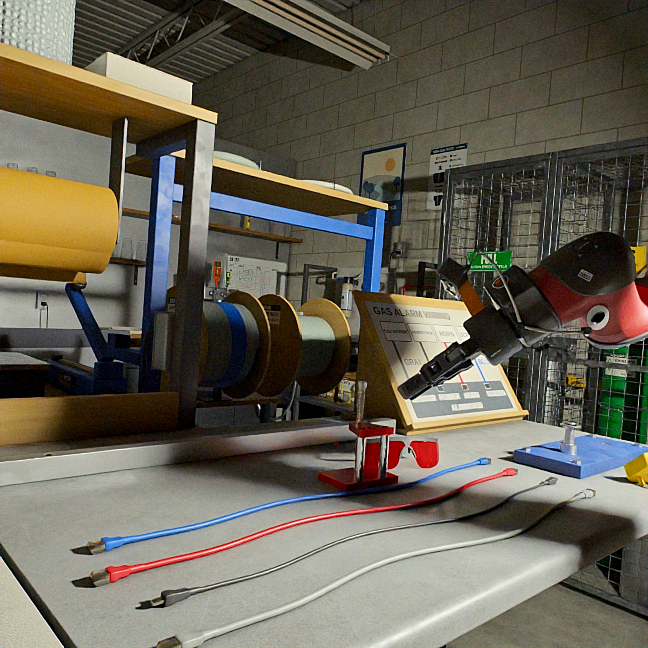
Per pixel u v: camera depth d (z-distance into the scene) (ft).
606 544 2.285
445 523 2.265
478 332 2.532
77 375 4.407
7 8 2.862
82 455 2.523
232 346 5.314
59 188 3.265
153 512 2.154
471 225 12.313
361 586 1.690
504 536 2.138
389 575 1.775
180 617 1.453
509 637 6.970
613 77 10.245
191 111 3.477
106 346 4.412
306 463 3.001
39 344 7.879
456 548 2.024
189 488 2.462
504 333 2.501
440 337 4.688
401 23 13.999
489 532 2.202
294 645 1.368
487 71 12.164
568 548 2.113
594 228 10.392
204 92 20.899
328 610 1.540
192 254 3.560
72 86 3.132
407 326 4.479
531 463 3.286
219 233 15.291
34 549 1.775
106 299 13.412
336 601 1.591
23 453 2.804
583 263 2.415
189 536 1.959
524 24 11.570
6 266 3.474
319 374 6.495
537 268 2.551
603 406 9.320
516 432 4.302
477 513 2.379
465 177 9.880
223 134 19.832
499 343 2.510
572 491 2.843
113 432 3.290
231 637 1.382
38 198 3.154
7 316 12.056
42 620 1.395
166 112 3.452
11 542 1.812
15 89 3.245
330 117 15.783
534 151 11.308
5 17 2.857
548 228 8.742
